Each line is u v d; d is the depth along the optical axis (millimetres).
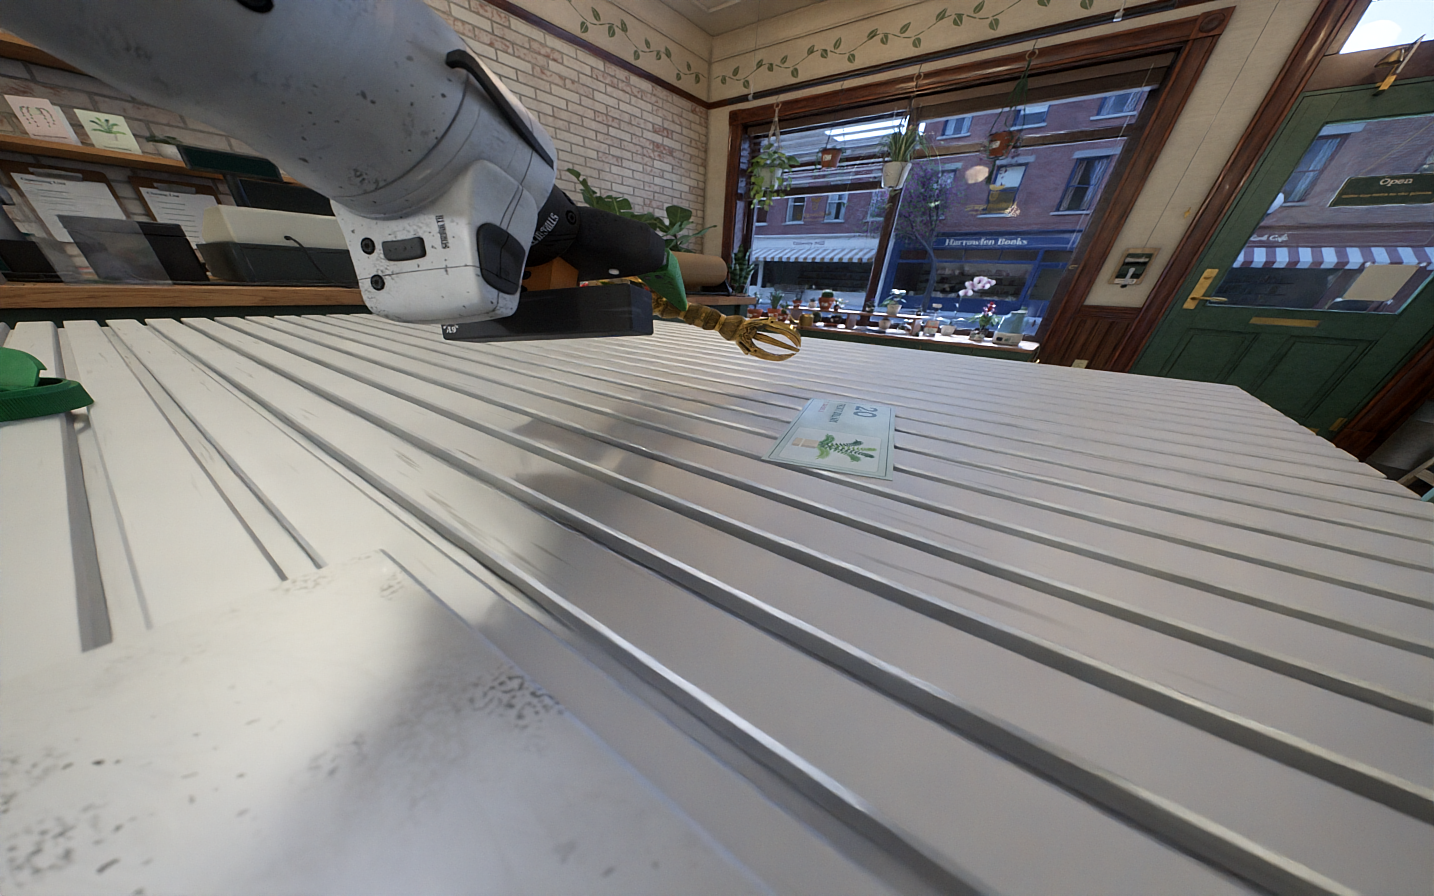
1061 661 119
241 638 100
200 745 78
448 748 79
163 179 1746
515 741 81
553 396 341
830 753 89
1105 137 2513
